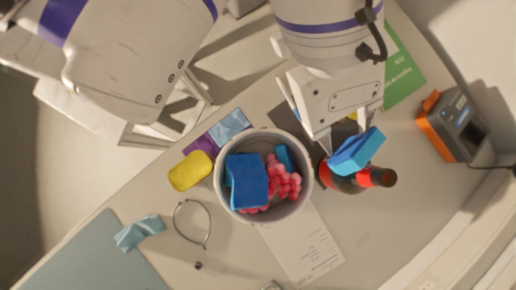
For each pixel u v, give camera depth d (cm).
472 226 45.0
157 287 58.2
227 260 58.8
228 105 60.7
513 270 16.5
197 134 60.3
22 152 136.3
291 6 16.9
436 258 46.4
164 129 136.8
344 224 59.2
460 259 40.5
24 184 135.2
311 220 59.2
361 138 33.4
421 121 57.4
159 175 59.9
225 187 50.5
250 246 59.0
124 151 136.2
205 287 58.5
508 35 39.7
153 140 83.6
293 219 59.2
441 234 57.6
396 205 59.4
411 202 59.4
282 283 58.5
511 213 37.7
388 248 58.8
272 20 139.9
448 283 38.0
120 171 135.7
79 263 58.4
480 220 44.2
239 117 60.5
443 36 58.8
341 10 15.9
